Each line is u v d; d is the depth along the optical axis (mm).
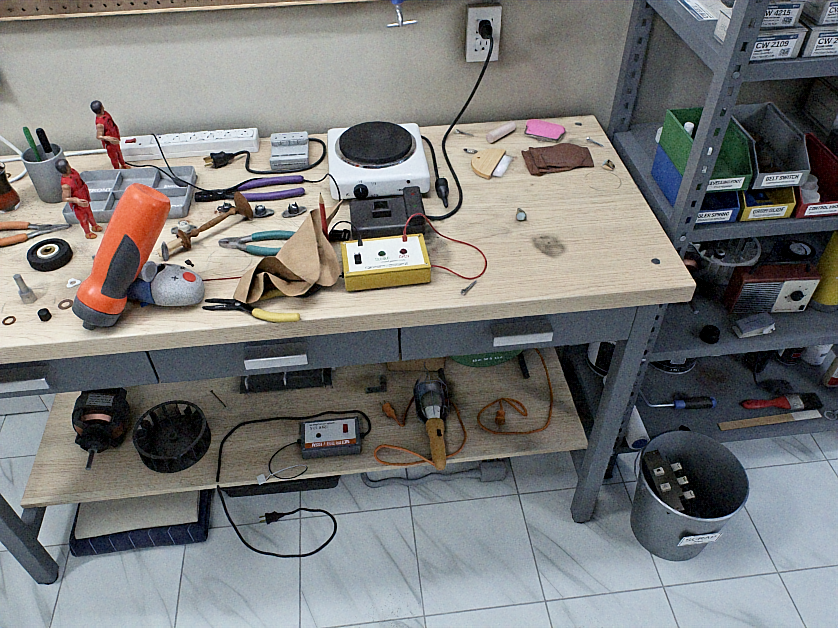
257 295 1175
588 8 1487
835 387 2038
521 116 1649
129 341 1155
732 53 1118
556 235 1322
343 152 1407
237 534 1828
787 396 1995
